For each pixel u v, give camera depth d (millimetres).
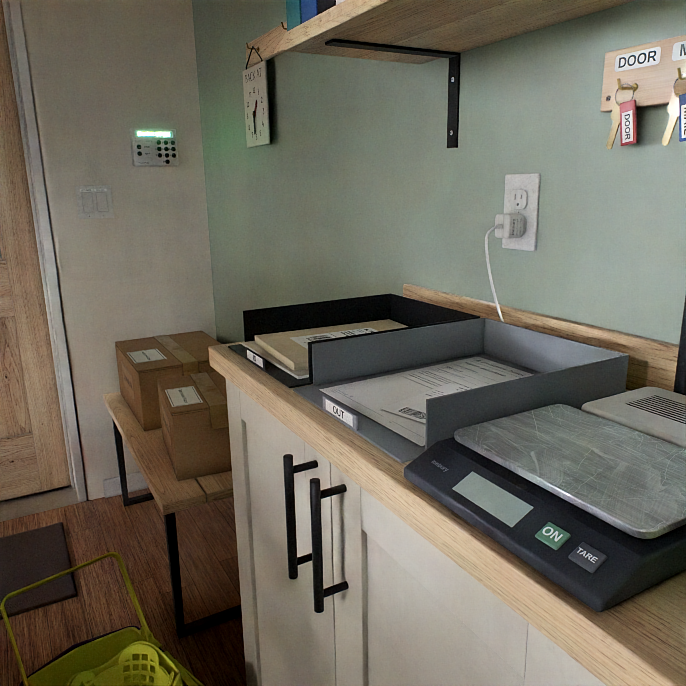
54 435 2384
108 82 2090
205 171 2298
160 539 2088
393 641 665
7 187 2135
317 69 1441
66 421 2335
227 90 1979
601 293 835
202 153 2293
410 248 1211
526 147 916
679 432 573
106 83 2088
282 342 982
